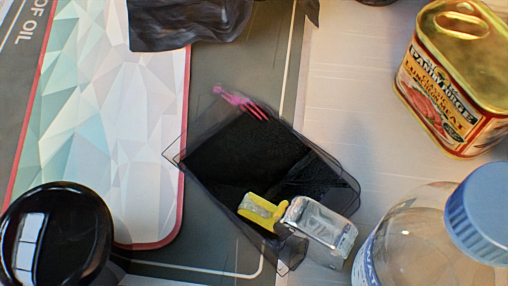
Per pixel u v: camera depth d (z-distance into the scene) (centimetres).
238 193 36.6
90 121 39.9
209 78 42.1
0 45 44.5
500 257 17.6
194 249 34.7
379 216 35.6
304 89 41.3
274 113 40.2
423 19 34.5
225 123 39.8
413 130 39.1
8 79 42.6
